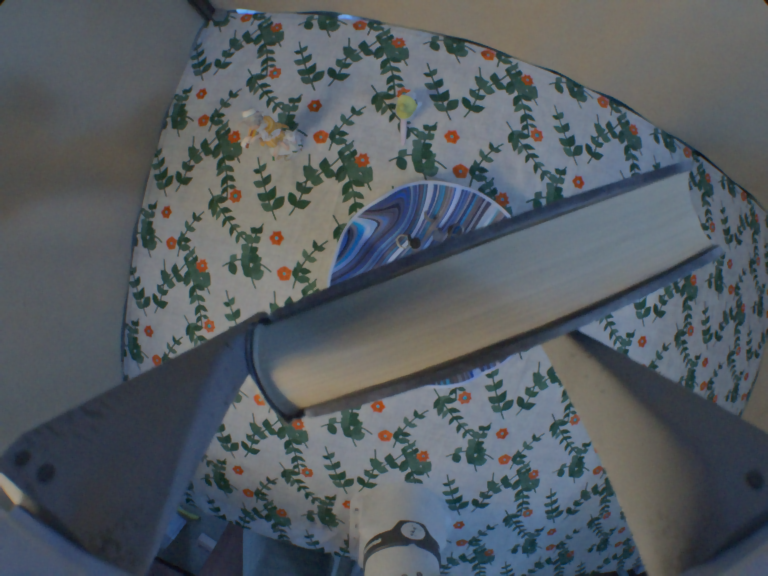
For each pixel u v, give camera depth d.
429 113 0.480
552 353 0.107
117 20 0.277
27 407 0.309
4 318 0.259
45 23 0.168
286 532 0.589
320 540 0.588
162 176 0.504
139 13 0.310
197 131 0.492
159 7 0.341
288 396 0.107
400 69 0.471
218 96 0.483
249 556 1.029
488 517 0.568
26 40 0.157
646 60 0.319
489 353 0.094
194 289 0.528
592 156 0.477
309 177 0.499
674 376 0.520
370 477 0.562
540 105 0.469
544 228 0.094
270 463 0.566
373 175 0.496
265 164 0.498
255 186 0.503
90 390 0.462
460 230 0.488
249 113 0.352
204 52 0.471
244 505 0.583
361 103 0.481
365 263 0.483
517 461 0.550
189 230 0.515
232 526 1.432
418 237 0.477
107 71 0.314
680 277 0.084
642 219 0.089
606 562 0.589
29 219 0.279
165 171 0.502
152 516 0.051
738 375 0.515
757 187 0.417
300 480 0.568
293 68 0.474
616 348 0.517
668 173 0.083
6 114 0.182
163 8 0.350
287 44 0.468
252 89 0.481
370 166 0.494
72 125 0.296
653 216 0.088
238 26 0.463
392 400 0.540
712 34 0.194
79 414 0.053
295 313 0.104
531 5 0.320
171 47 0.418
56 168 0.301
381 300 0.101
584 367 0.084
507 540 0.577
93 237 0.419
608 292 0.091
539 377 0.528
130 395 0.063
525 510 0.565
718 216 0.474
